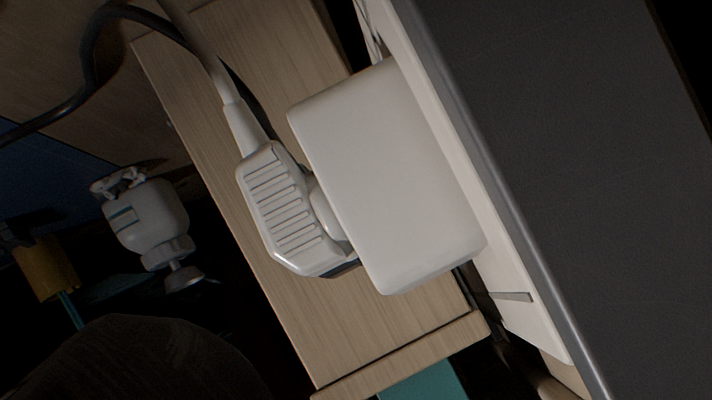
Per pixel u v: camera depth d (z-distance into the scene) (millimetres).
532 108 275
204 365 76
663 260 282
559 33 274
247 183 393
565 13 273
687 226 281
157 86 565
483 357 3690
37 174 708
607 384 283
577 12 274
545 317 321
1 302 1231
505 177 276
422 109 370
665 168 280
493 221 318
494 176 277
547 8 273
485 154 276
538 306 321
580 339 282
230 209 575
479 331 588
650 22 276
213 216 1361
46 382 73
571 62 275
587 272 280
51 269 878
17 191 723
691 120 279
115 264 1341
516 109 275
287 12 568
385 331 588
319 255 398
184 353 76
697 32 452
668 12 451
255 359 2286
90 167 755
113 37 546
